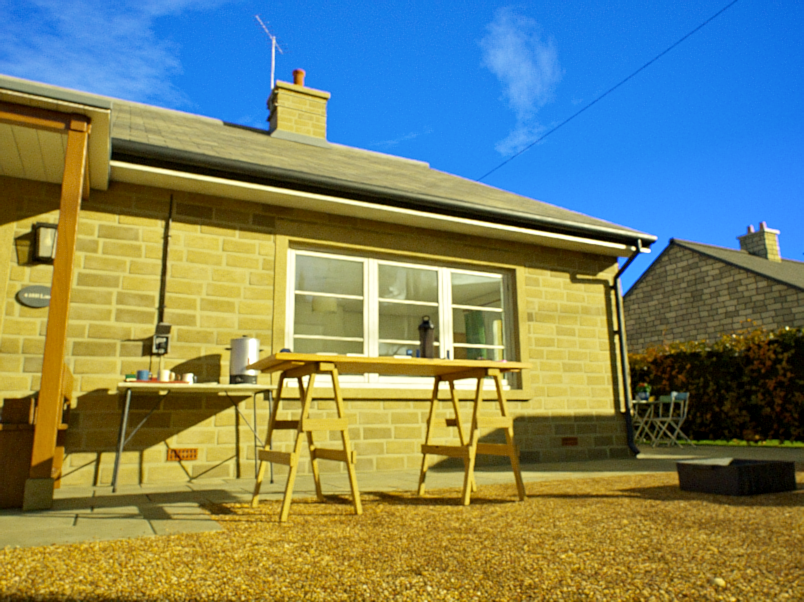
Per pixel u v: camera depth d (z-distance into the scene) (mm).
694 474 3562
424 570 1758
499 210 5968
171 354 4774
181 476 4638
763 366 9562
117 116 6799
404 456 5520
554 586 1568
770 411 9400
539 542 2140
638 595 1484
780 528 2349
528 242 6644
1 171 4405
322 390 5235
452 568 1781
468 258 6276
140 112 8684
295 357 2781
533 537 2241
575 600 1443
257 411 4996
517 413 6186
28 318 4380
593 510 2895
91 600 1495
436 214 5752
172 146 4770
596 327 6925
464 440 3750
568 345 6677
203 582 1652
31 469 3161
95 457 4400
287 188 5093
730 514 2713
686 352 10757
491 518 2697
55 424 3248
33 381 4315
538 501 3228
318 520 2700
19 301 4375
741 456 6828
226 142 6537
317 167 5924
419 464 5572
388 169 8320
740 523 2477
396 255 5984
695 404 10594
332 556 1953
